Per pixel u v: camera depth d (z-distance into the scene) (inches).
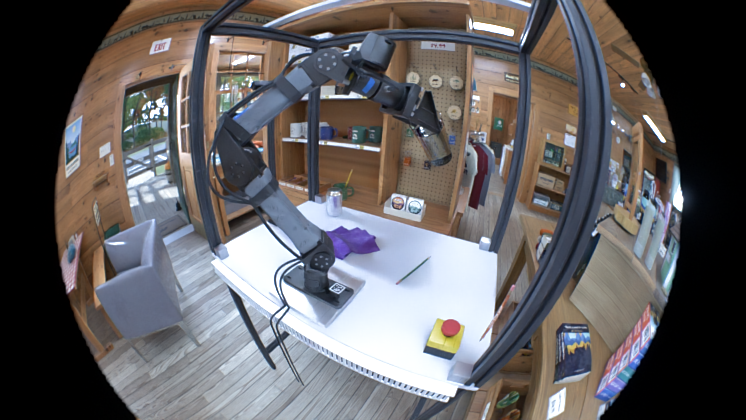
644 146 49.12
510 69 122.09
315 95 35.46
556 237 7.82
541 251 28.96
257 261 25.91
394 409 33.55
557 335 15.38
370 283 24.41
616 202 53.81
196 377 29.23
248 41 85.27
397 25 36.53
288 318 18.90
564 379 8.67
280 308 18.64
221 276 23.83
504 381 27.18
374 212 47.91
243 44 83.00
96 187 29.66
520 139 23.72
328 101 58.41
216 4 52.03
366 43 13.28
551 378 10.62
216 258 25.62
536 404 8.53
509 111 264.04
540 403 8.33
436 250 30.82
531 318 8.87
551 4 4.91
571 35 3.86
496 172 240.43
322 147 64.59
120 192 46.30
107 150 33.42
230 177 14.73
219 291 60.21
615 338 7.47
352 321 19.35
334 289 21.84
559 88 105.06
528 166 142.06
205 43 15.10
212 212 24.00
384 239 32.96
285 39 25.27
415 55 43.43
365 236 32.35
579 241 6.45
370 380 41.12
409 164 52.96
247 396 30.85
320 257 19.28
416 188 55.41
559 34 51.05
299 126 57.77
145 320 24.83
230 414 23.81
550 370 11.68
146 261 28.49
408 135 49.49
